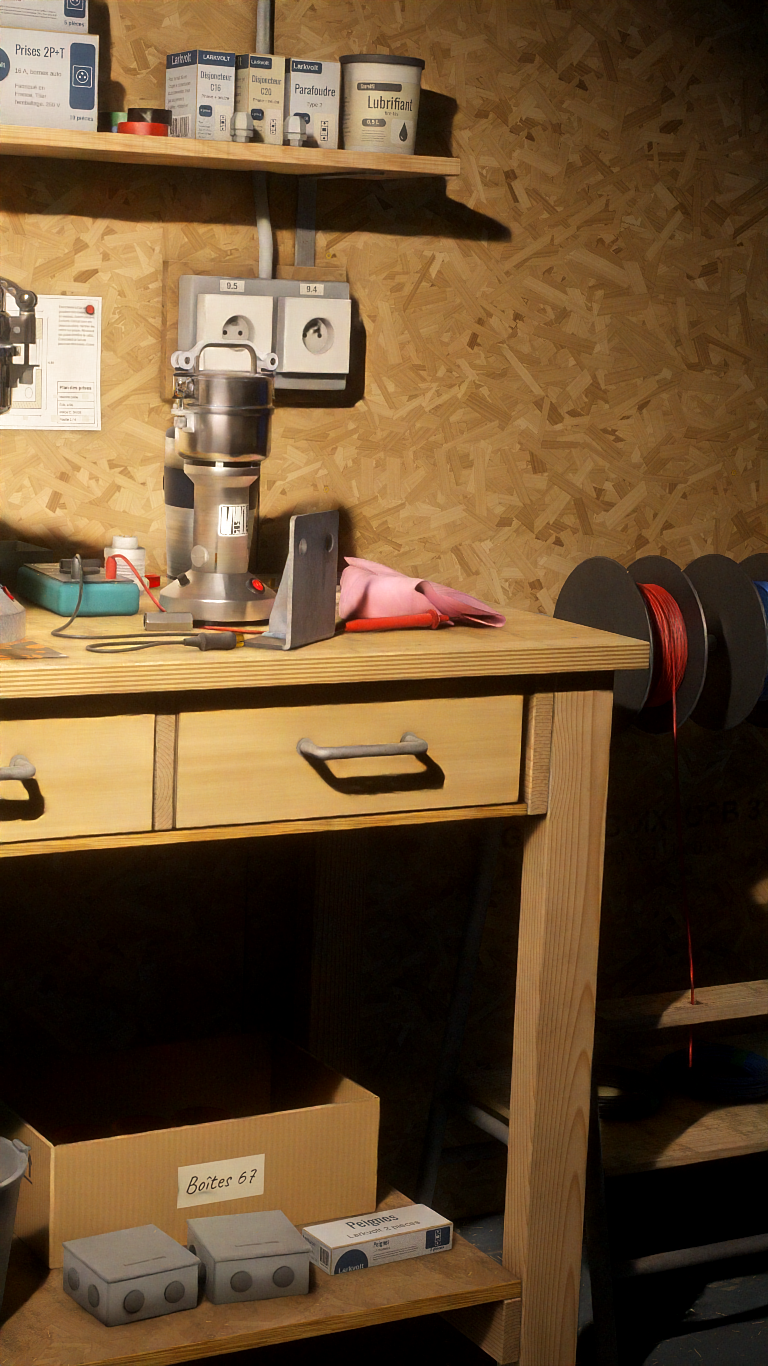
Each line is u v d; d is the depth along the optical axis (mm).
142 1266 2257
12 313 2558
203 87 2498
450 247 2804
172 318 2630
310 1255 2406
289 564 2134
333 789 2184
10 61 2356
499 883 2985
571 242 2883
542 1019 2340
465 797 2255
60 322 2585
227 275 2653
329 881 2777
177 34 2598
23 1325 2233
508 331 2861
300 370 2653
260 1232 2350
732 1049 2935
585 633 2345
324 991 2798
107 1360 2169
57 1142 2561
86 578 2334
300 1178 2493
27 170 2541
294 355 2646
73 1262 2288
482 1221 3047
